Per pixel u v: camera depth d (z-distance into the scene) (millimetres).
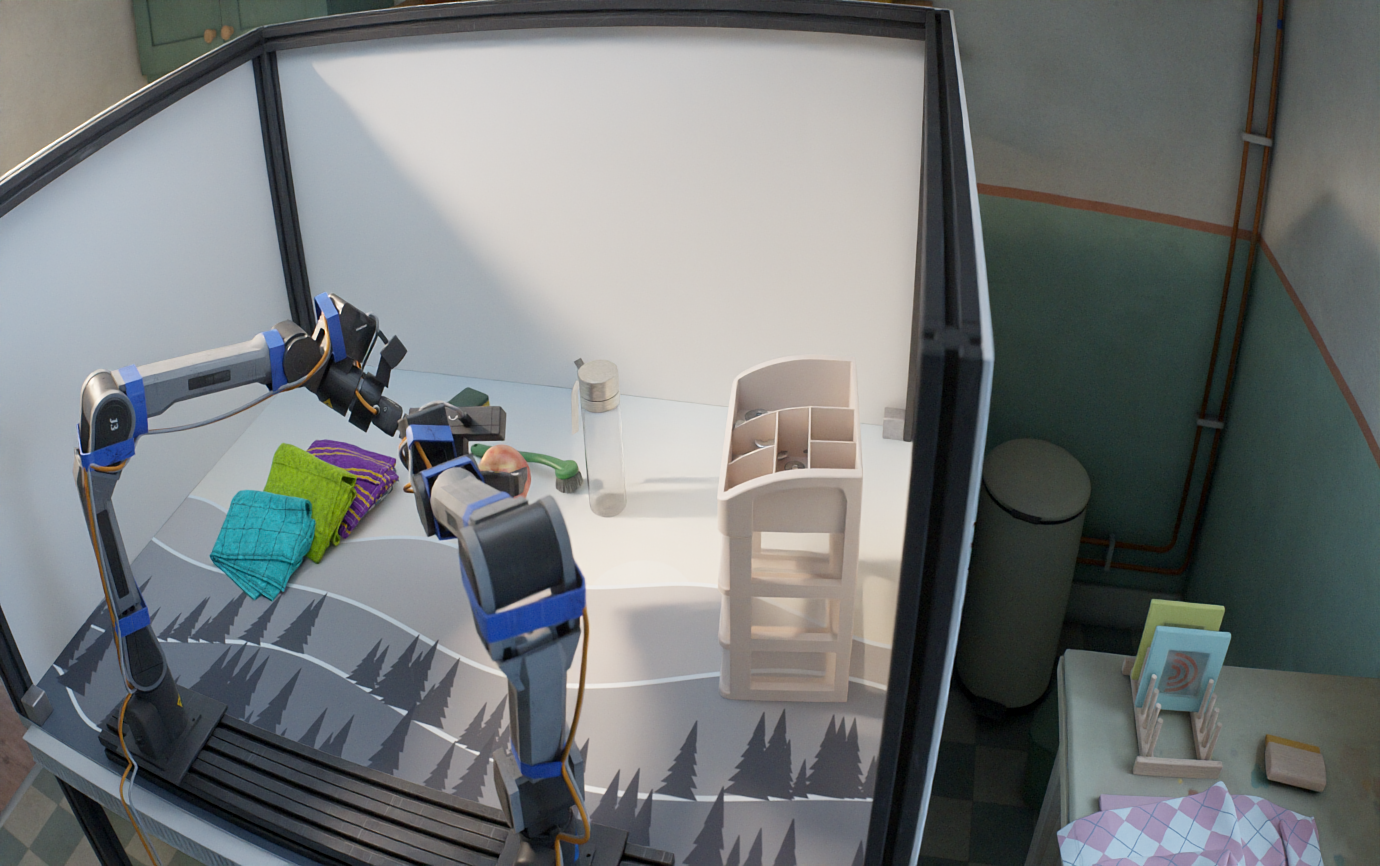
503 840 1036
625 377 1845
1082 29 1953
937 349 552
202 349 1663
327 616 1394
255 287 1816
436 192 1776
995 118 2113
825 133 1540
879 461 1659
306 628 1372
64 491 1310
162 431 1014
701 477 1645
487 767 1173
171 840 1087
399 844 1027
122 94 2337
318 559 1486
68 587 1324
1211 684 1114
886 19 1401
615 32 1555
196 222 1606
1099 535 2492
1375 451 1297
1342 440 1450
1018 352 2345
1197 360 2192
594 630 1366
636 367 1829
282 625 1377
